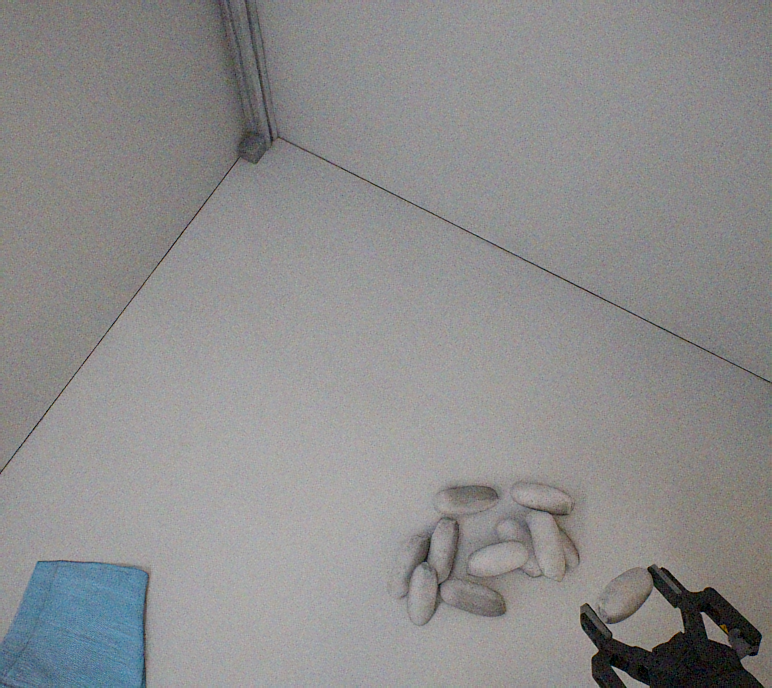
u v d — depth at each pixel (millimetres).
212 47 860
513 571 872
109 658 807
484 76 757
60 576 844
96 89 711
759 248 768
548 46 681
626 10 608
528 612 857
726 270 825
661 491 915
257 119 1004
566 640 848
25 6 586
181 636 830
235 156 1049
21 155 662
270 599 849
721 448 939
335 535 878
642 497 911
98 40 681
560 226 914
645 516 903
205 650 826
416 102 849
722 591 875
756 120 635
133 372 939
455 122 844
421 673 828
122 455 900
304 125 1015
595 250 920
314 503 890
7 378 806
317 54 865
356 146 994
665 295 926
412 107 860
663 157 727
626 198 807
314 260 1008
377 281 1001
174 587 849
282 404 933
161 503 882
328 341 966
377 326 977
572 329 989
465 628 847
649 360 978
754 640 608
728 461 933
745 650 610
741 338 922
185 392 932
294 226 1025
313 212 1035
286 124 1037
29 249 735
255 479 897
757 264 791
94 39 675
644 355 980
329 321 976
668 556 887
